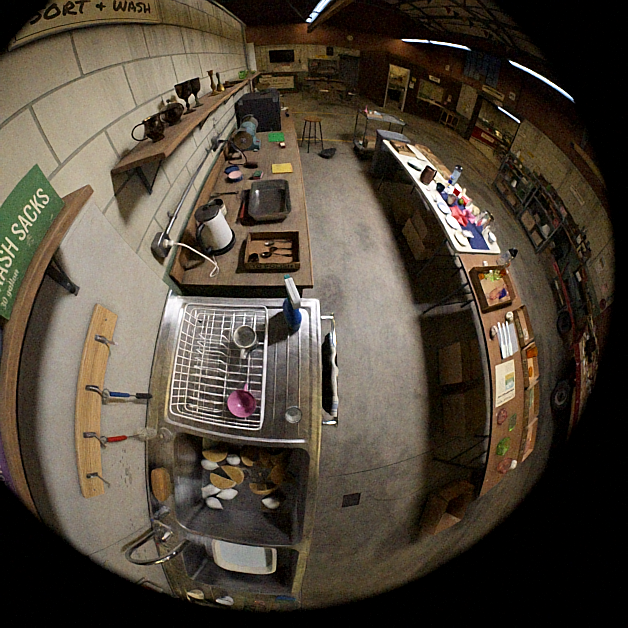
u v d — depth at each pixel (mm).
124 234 543
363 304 1684
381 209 2322
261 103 1631
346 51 5549
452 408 907
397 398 1193
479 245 1052
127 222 554
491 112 4439
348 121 4296
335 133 3748
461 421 744
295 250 947
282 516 429
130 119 462
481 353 1178
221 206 1054
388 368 1348
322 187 2613
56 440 135
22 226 124
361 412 1189
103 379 368
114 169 435
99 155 379
